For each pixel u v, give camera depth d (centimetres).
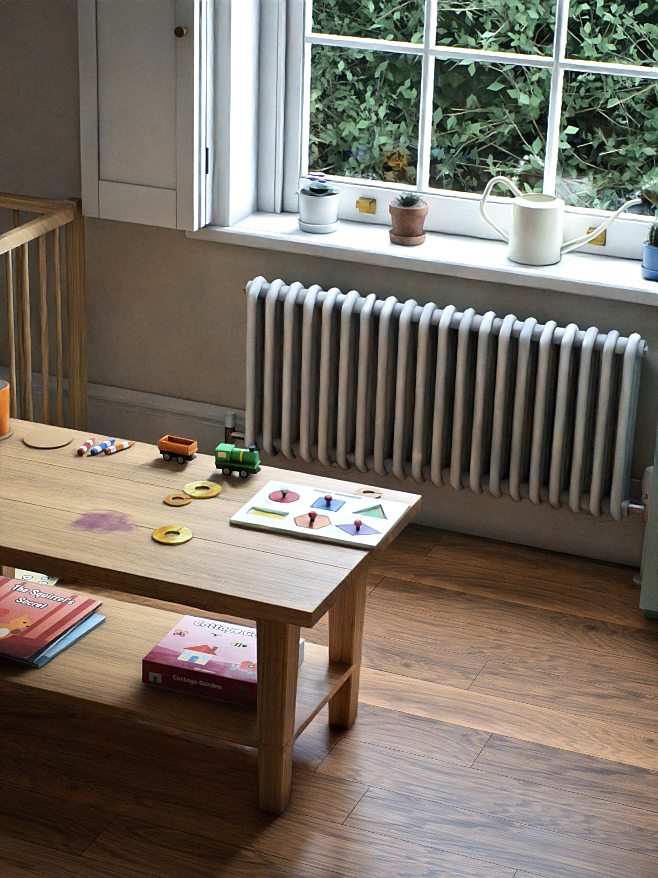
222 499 345.3
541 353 408.1
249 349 435.3
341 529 332.5
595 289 408.9
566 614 405.7
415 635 394.8
